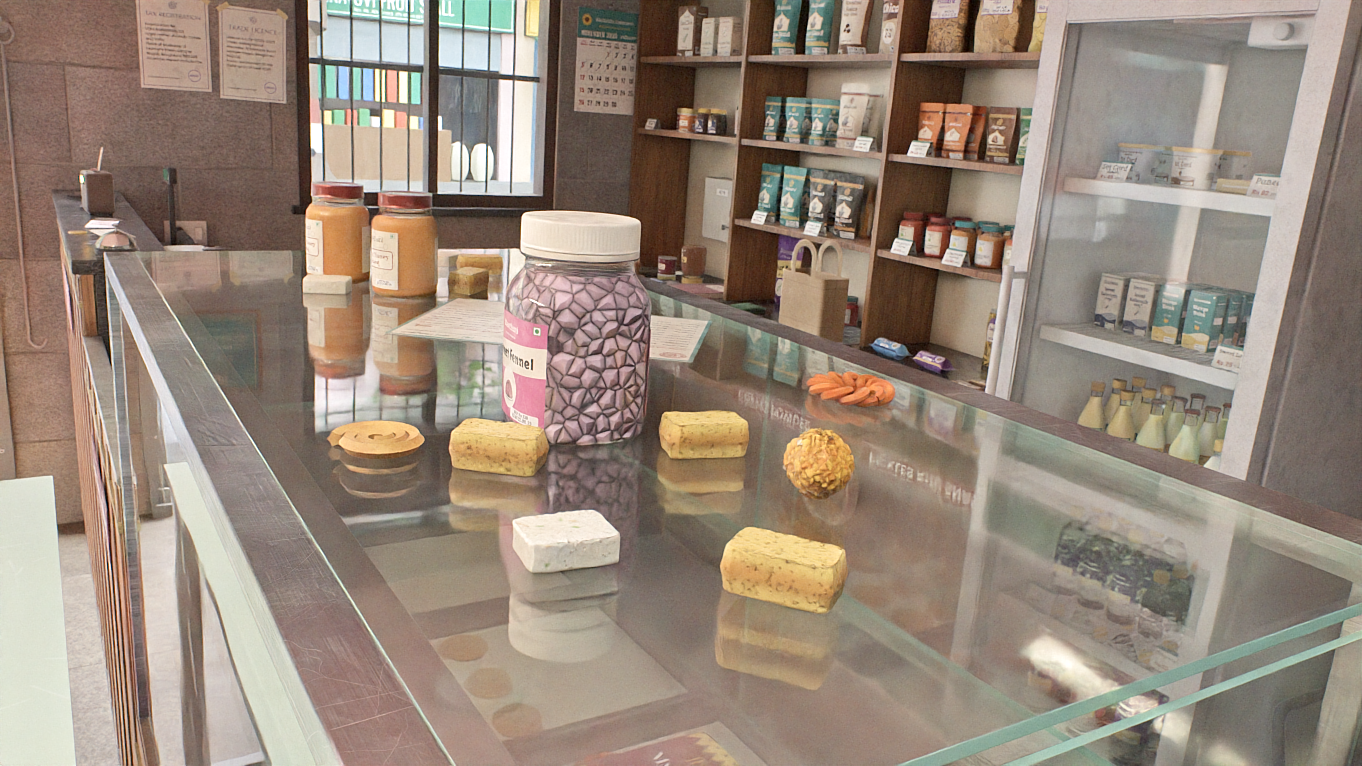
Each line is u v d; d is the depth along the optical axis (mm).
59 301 3428
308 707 398
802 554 502
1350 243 1839
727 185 4112
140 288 1130
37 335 3420
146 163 3455
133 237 2469
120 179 3428
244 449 659
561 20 4081
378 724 383
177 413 725
